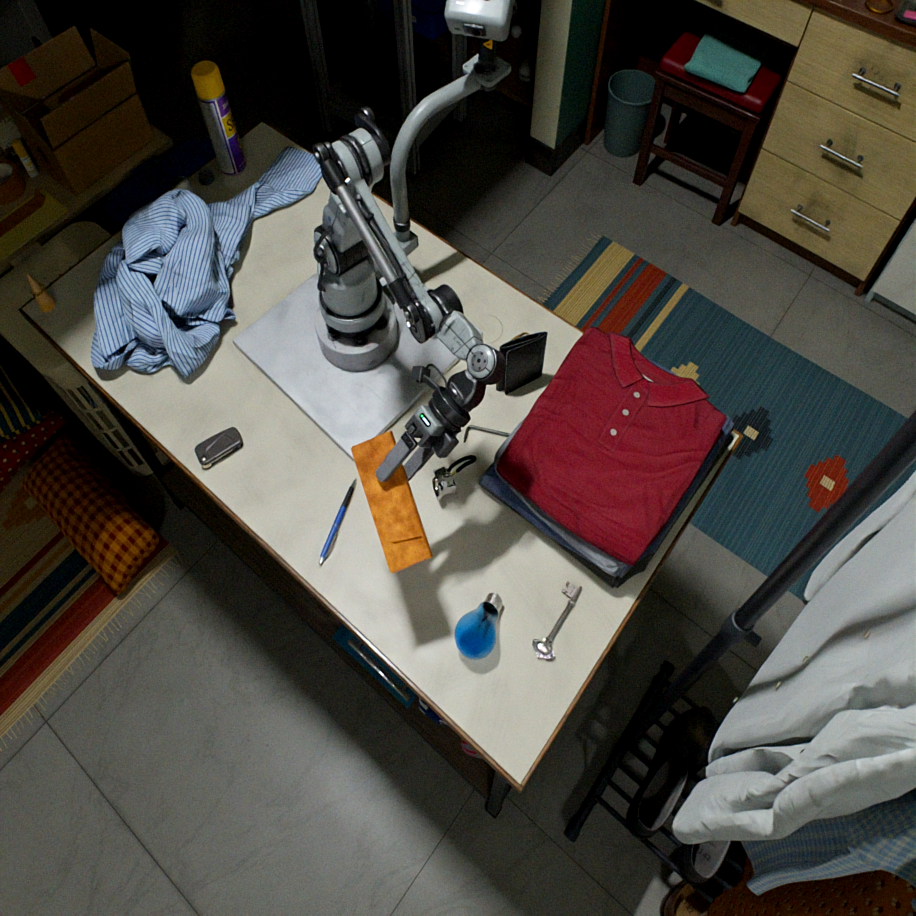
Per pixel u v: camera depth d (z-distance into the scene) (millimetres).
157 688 1712
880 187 1997
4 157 1929
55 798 1594
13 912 1490
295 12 3073
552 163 2517
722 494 1944
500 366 865
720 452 1146
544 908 1488
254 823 1570
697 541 1883
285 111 2749
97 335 1225
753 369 2143
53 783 1609
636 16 2423
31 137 1782
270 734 1660
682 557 1862
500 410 1197
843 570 902
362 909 1490
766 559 1853
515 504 1069
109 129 1828
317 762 1630
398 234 1234
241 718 1678
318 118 2727
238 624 1786
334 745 1648
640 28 2499
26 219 1808
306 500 1118
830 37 1841
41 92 1822
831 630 857
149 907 1491
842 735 516
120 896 1501
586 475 1046
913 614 685
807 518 1908
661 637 1762
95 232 1714
